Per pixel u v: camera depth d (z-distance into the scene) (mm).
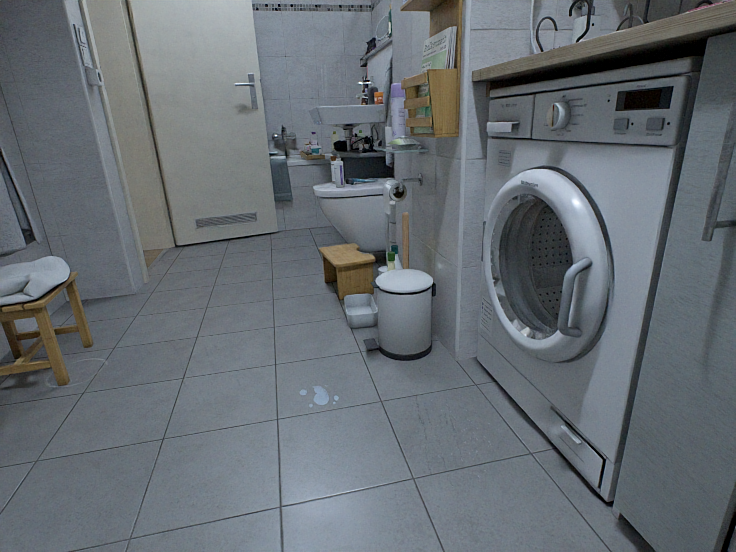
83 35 1864
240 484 995
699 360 631
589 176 831
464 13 1132
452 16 1178
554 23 1031
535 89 962
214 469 1042
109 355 1598
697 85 624
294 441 1123
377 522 886
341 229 2334
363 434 1138
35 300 1331
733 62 540
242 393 1336
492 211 1123
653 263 713
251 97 2944
